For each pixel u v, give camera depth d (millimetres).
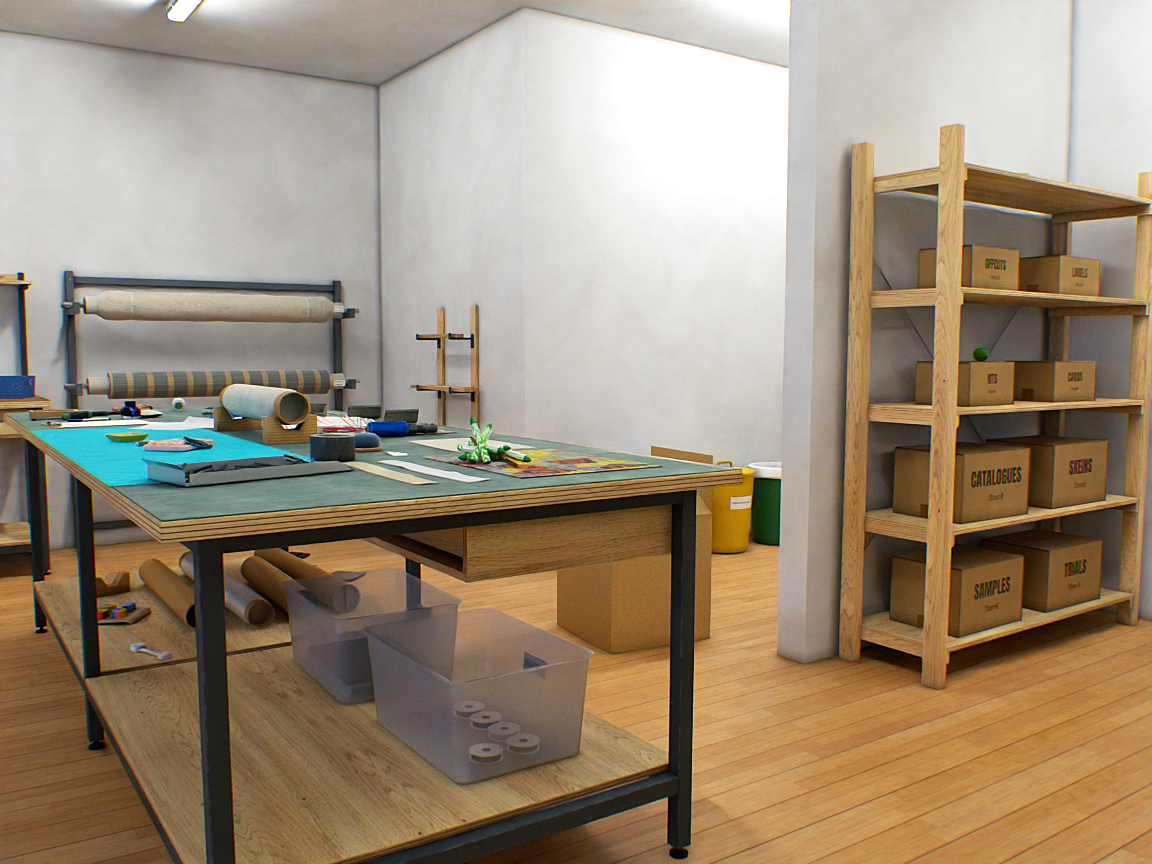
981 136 4030
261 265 6209
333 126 6399
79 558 2774
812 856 2253
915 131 3788
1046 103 4283
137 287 5804
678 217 5690
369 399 6691
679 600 2189
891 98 3695
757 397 6157
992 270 3513
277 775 2172
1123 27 4174
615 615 3766
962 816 2443
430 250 6026
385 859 1850
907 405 3568
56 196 5519
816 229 3517
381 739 2382
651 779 2207
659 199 5602
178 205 5897
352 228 6528
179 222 5909
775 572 5166
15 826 2357
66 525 5684
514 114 5148
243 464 2088
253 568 3842
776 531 5856
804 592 3641
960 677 3497
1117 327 4275
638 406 5631
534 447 2571
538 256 5179
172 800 2042
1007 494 3601
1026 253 4275
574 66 5213
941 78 3856
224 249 6072
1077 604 3954
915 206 3821
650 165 5547
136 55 5694
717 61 5767
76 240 5597
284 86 6198
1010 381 3637
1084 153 4352
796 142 3561
